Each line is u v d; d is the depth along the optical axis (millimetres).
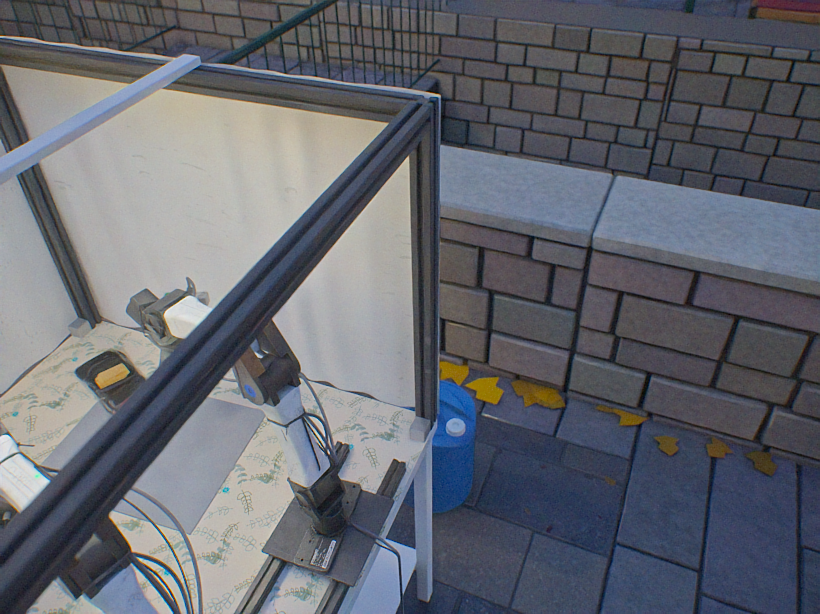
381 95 1126
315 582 1297
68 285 1795
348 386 1668
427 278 1297
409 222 1303
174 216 1542
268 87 1172
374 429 1580
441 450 2115
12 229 1626
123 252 1695
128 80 1284
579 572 2162
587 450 2527
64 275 1775
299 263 779
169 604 963
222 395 1677
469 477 2314
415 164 1152
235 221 1468
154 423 593
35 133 1546
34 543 502
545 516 2319
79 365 1773
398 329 1482
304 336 1617
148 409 600
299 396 1182
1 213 1587
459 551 2230
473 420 2197
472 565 2191
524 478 2440
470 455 2237
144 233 1618
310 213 843
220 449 1544
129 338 1849
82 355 1802
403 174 1241
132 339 1845
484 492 2400
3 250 1613
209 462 1517
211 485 1470
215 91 1221
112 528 934
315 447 1234
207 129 1344
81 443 1569
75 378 1737
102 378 1654
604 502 2355
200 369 640
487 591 2123
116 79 1294
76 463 557
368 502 1387
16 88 1482
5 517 1097
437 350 1461
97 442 573
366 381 1640
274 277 744
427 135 1110
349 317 1524
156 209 1562
